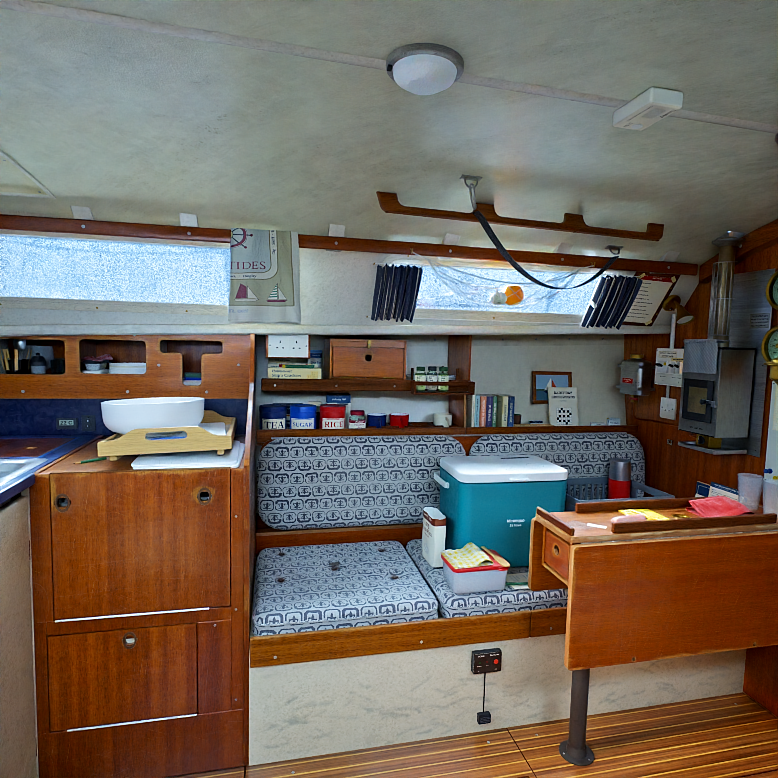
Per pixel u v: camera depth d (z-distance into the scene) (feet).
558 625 5.512
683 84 3.263
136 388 6.202
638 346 7.995
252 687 4.897
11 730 4.067
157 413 4.823
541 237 6.024
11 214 5.207
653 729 5.557
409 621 5.180
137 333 6.069
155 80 3.473
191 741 4.815
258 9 2.702
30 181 4.775
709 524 4.943
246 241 5.555
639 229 5.911
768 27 2.627
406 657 5.215
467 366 7.231
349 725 5.144
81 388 6.072
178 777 4.799
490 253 6.097
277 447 6.541
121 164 4.612
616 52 2.945
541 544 5.293
